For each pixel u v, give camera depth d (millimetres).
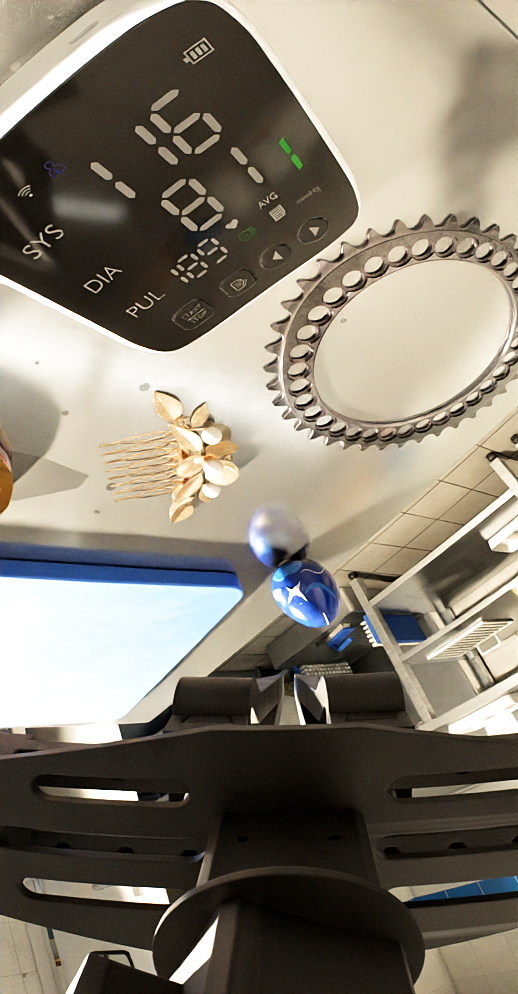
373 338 277
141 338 216
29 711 499
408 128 189
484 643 2315
